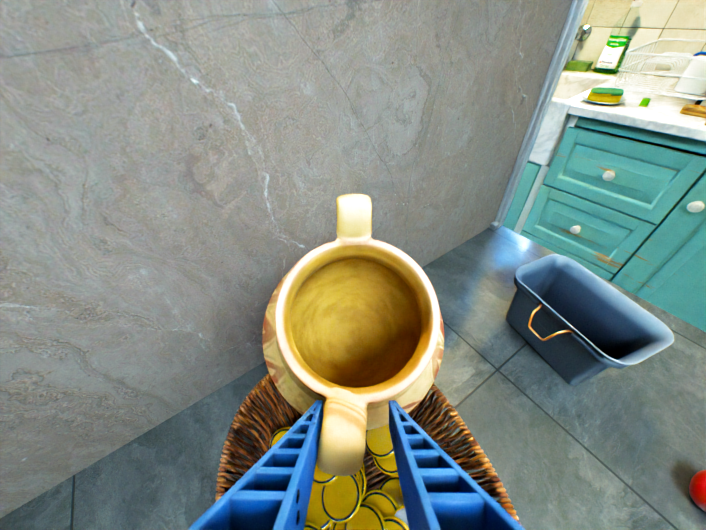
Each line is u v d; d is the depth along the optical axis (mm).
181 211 322
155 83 249
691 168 814
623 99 934
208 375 504
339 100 354
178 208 318
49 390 351
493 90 507
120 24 218
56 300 300
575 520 375
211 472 445
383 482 403
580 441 439
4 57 196
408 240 627
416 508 82
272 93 307
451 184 599
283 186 378
